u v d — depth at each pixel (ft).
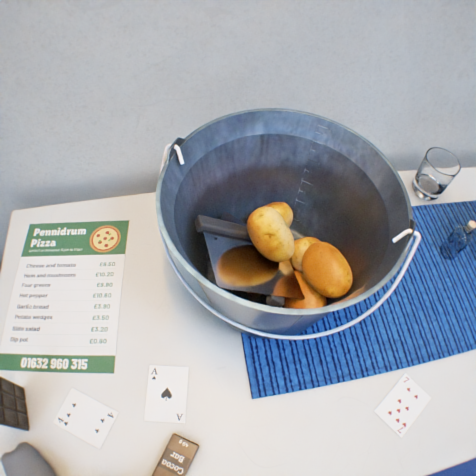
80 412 1.734
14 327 1.943
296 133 1.830
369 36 1.847
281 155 1.940
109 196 2.647
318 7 1.677
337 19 1.744
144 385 1.831
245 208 2.198
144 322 2.008
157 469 1.576
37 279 2.106
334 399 1.827
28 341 1.907
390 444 1.705
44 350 1.888
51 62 1.693
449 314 2.075
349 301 1.254
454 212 2.488
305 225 2.237
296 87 2.098
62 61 1.704
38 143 2.113
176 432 1.718
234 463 1.652
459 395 1.833
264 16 1.691
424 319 2.056
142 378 1.849
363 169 1.732
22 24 1.490
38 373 1.823
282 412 1.788
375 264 1.557
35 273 2.126
